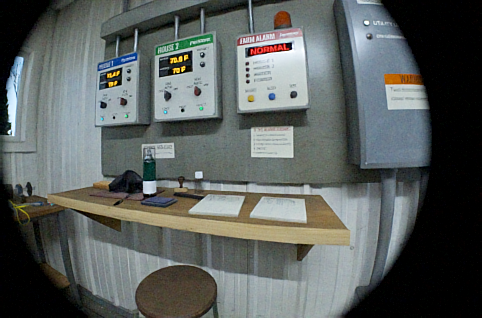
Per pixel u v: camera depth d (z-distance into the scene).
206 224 0.504
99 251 1.158
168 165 0.946
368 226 0.684
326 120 0.718
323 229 0.411
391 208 0.555
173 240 0.971
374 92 0.538
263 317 0.805
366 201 0.676
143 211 0.576
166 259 0.962
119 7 1.151
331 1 0.710
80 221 1.223
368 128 0.544
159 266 0.998
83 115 1.219
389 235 0.552
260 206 0.591
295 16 0.761
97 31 1.217
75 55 1.290
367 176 0.663
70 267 1.055
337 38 0.705
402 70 0.506
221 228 0.490
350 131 0.654
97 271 1.164
